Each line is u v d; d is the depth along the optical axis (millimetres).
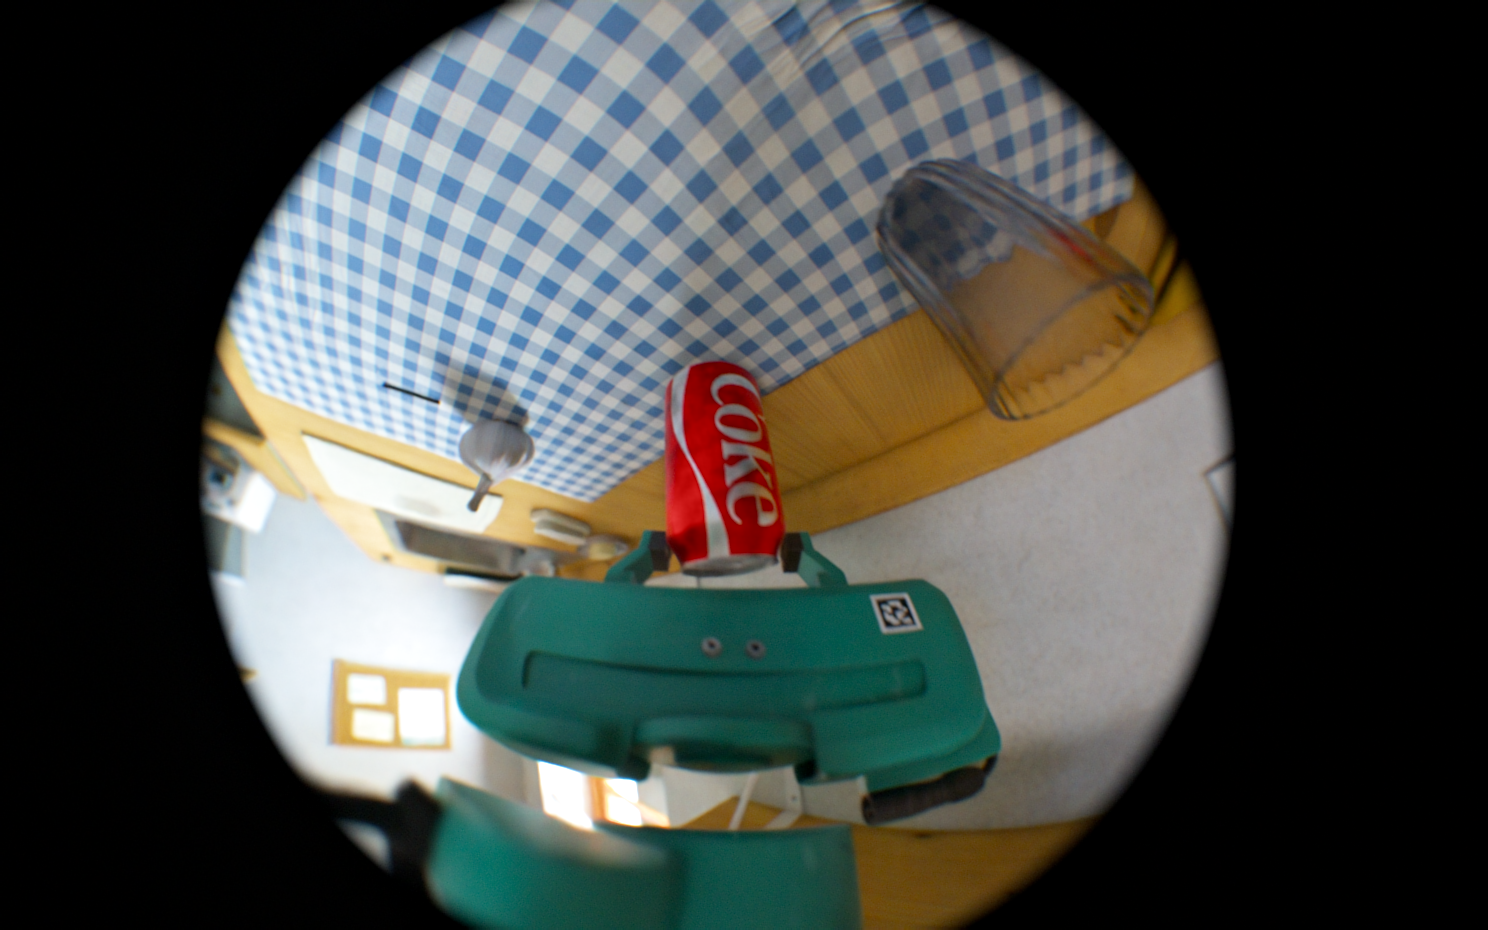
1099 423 166
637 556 149
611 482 320
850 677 88
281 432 150
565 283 127
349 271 80
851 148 80
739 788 302
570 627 103
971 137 64
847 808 215
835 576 135
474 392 179
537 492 330
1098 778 81
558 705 75
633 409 221
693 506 138
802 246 122
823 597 116
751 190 98
